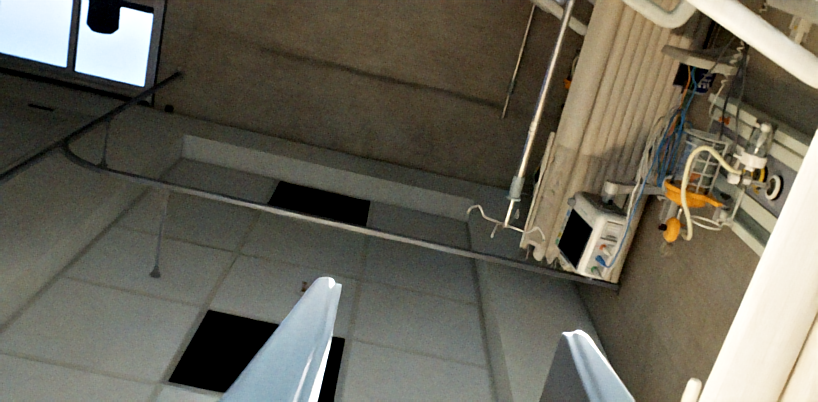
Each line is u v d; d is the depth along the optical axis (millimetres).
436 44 5128
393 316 3630
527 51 5136
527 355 3242
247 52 5157
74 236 3379
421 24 5089
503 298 3719
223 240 3972
